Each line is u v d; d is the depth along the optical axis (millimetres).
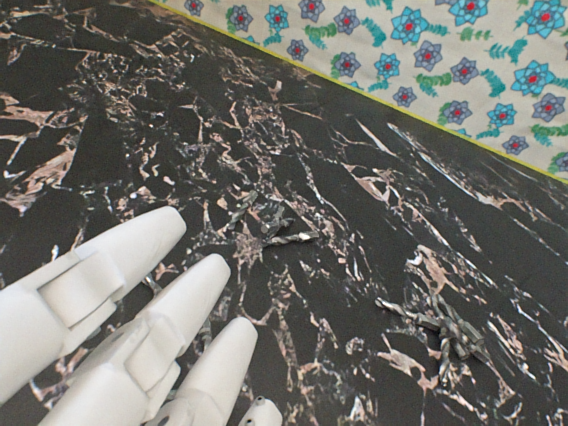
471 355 219
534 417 200
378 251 265
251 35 511
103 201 220
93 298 64
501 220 359
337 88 497
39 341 52
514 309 263
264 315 196
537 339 247
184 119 318
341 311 214
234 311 192
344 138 387
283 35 498
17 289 53
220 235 229
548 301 283
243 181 278
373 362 195
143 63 374
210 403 79
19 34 340
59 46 346
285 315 200
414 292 245
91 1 457
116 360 63
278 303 204
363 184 329
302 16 476
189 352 169
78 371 65
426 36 445
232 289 202
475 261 293
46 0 417
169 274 196
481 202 374
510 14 407
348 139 389
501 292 274
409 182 359
